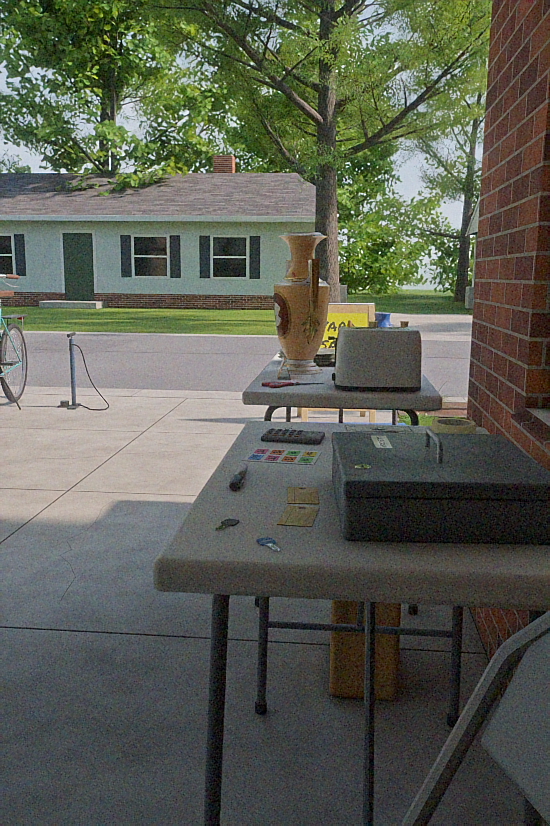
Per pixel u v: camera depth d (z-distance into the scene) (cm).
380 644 191.3
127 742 175.6
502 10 223.3
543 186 172.0
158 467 423.7
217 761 108.1
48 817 151.4
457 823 151.0
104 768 166.4
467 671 208.7
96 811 153.2
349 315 543.4
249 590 92.2
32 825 149.2
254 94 1658.5
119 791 159.1
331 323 542.5
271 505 115.1
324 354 288.4
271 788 160.5
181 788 160.2
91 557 289.0
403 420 565.5
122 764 167.8
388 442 120.5
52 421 550.8
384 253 4087.9
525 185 187.5
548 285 176.0
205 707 190.0
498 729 71.4
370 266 4428.8
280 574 91.4
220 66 1617.3
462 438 124.3
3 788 159.7
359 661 192.6
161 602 250.1
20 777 163.2
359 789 160.5
